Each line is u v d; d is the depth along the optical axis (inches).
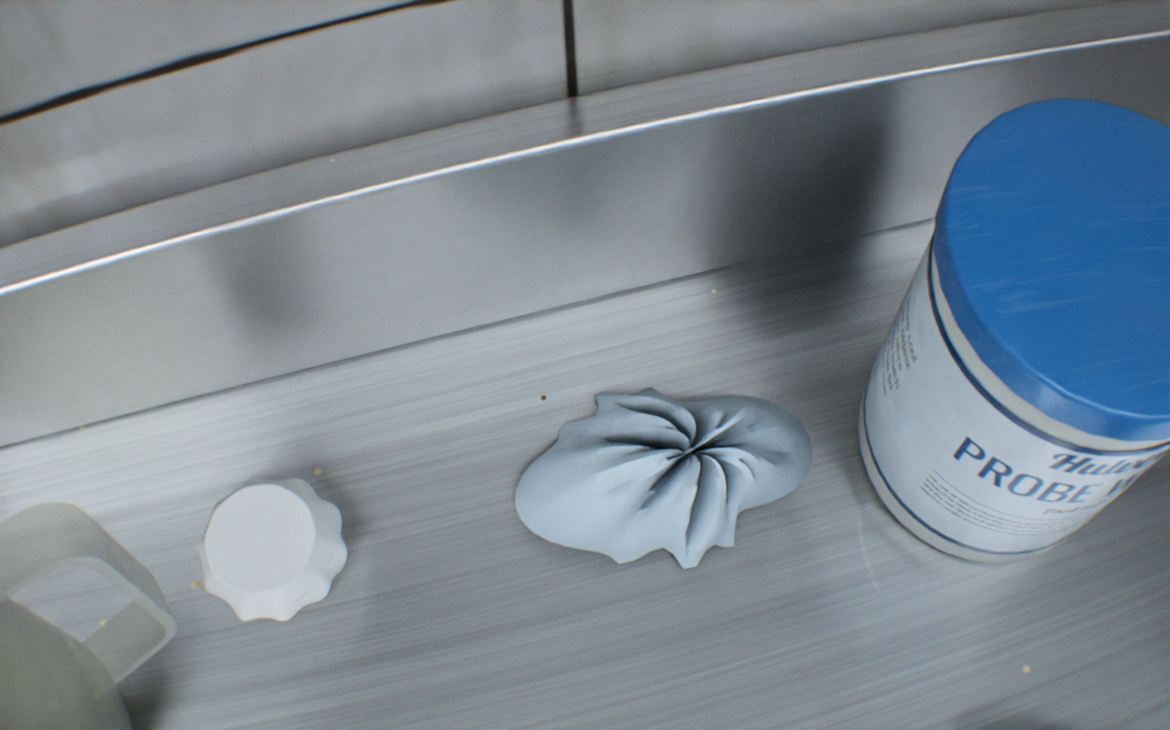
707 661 14.01
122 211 12.85
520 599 14.48
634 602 14.41
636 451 13.89
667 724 13.64
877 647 13.99
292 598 13.18
